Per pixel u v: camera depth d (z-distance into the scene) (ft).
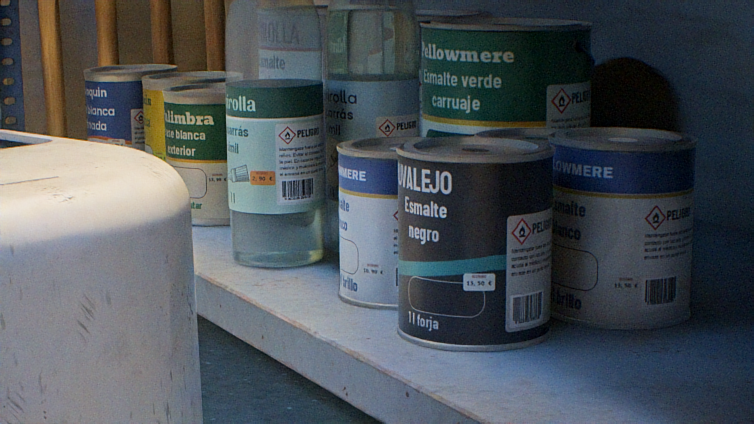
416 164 3.286
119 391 2.017
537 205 3.286
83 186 1.994
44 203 1.917
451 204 3.253
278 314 3.710
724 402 2.942
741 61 4.576
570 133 3.611
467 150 3.371
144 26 7.819
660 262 3.456
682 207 3.451
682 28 4.814
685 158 3.418
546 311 3.405
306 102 4.070
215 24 7.121
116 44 6.956
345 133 4.216
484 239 3.260
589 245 3.470
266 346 3.799
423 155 3.257
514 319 3.330
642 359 3.249
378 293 3.717
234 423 4.991
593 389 3.046
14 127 6.134
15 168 2.176
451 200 3.250
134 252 2.000
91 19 7.693
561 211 3.516
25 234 1.873
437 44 4.796
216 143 4.739
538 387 3.068
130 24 7.786
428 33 4.837
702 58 4.748
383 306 3.717
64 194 1.951
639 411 2.901
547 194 3.312
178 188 2.154
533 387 3.069
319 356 3.514
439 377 3.153
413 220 3.334
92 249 1.936
